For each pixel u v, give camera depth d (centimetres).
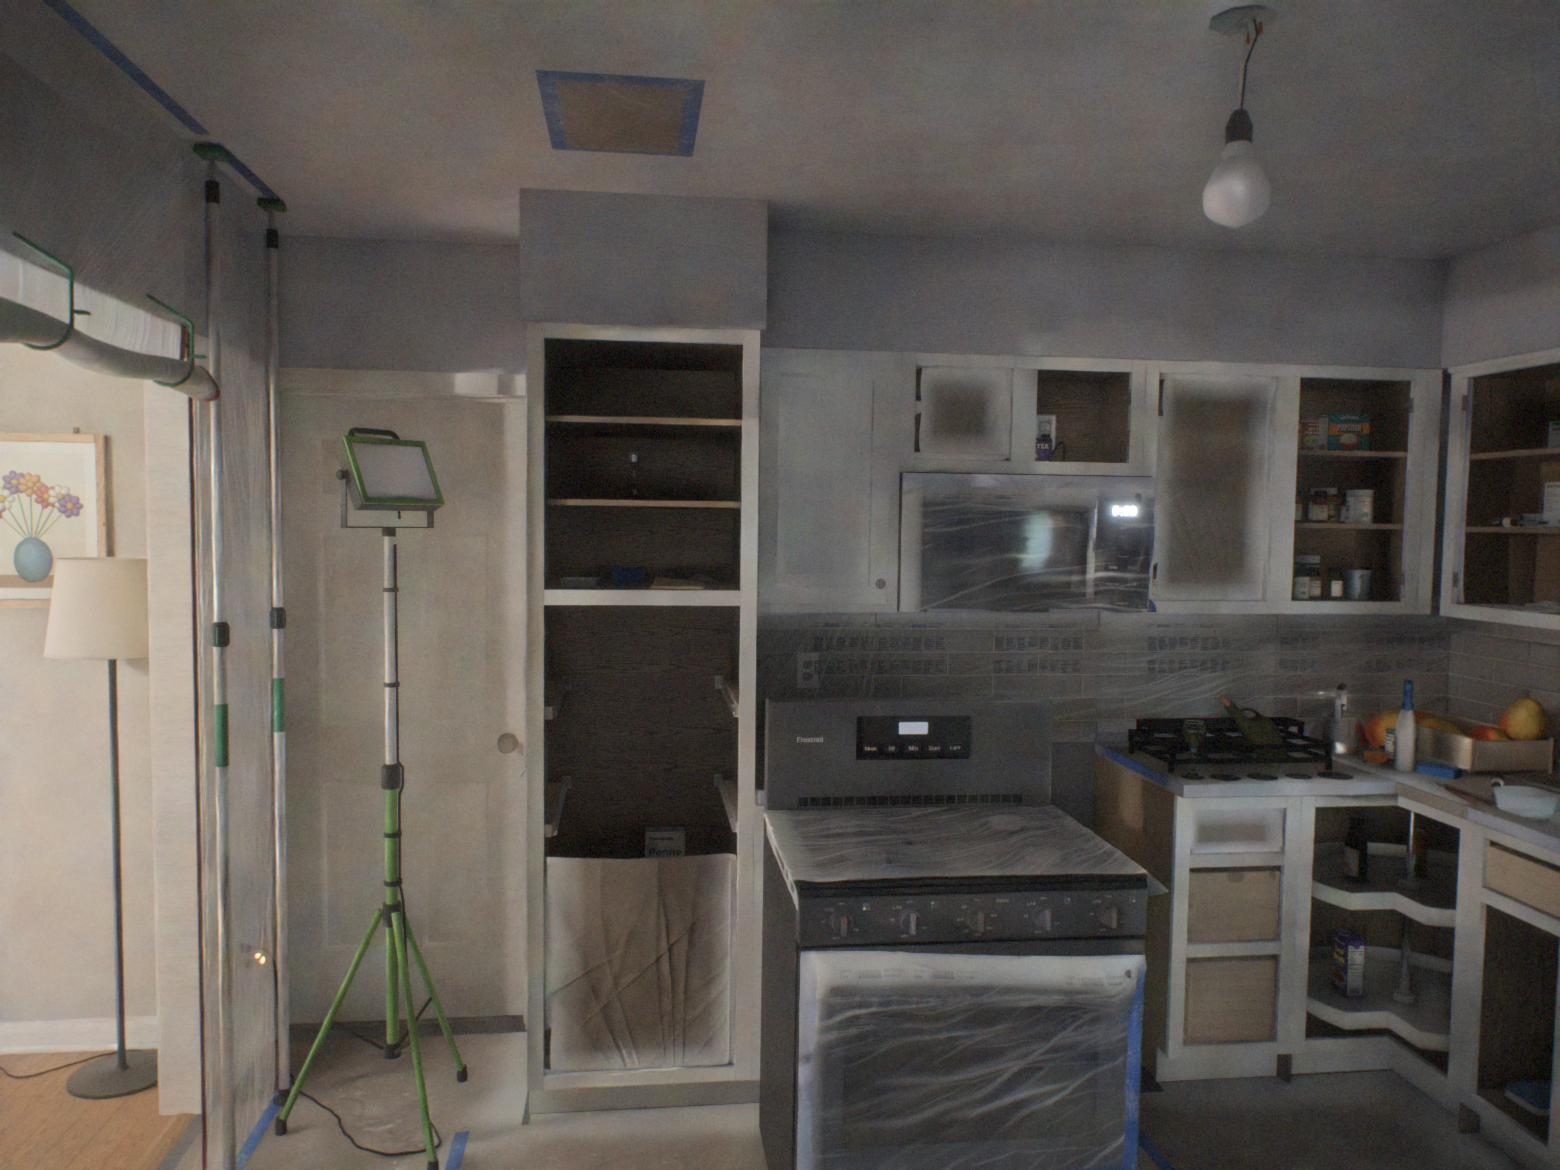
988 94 227.0
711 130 250.2
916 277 340.4
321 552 364.9
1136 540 349.1
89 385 344.8
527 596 305.1
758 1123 317.4
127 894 355.6
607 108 233.4
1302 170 272.7
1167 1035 337.2
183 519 308.1
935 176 281.3
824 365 338.9
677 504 311.0
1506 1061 314.4
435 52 210.0
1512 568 366.4
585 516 365.1
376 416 363.9
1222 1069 346.7
